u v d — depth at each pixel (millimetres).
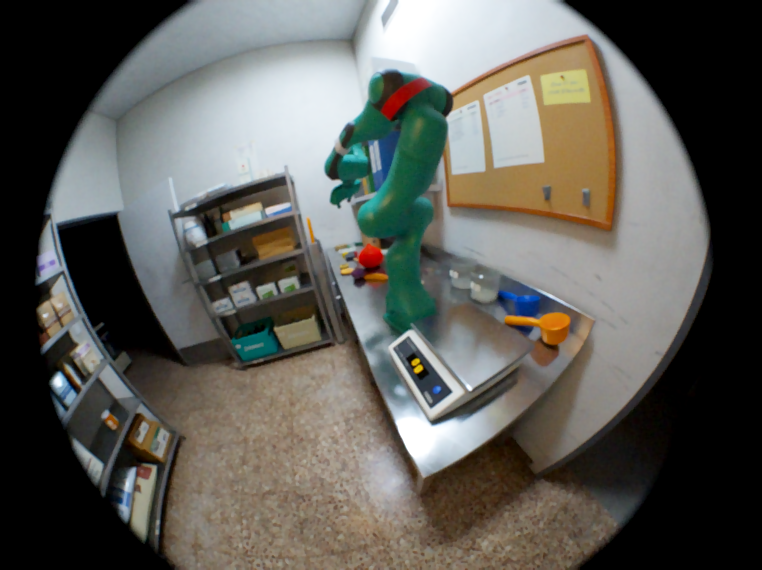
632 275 216
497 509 470
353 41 969
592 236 313
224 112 984
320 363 1660
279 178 1187
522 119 356
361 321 673
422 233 542
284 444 968
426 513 557
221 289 1656
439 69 517
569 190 330
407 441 293
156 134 732
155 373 1497
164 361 1738
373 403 1237
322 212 1742
